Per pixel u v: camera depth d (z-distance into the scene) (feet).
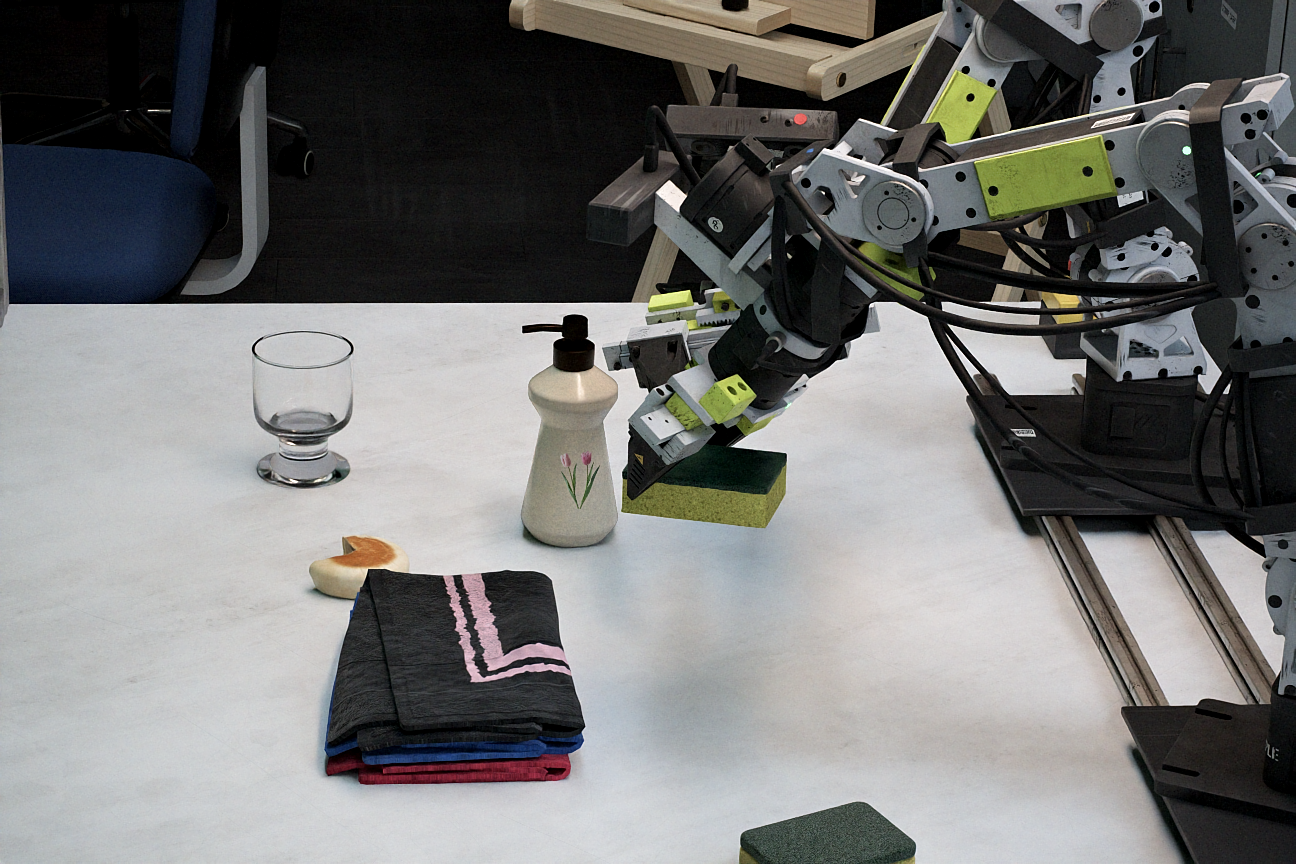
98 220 13.120
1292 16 13.767
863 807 6.701
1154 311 6.400
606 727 7.200
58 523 8.074
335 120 19.144
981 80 7.882
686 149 7.714
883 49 11.731
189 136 12.444
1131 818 6.912
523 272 16.899
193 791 6.872
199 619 7.615
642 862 6.671
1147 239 8.156
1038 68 19.385
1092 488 6.558
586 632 7.627
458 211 17.740
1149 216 8.115
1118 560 8.101
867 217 6.686
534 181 18.253
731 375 6.981
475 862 6.647
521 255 17.134
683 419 6.911
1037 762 7.124
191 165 13.835
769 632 7.661
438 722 6.879
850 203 6.700
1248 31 14.119
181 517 8.133
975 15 8.017
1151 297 6.407
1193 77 15.043
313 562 7.762
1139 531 8.265
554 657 7.113
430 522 8.159
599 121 19.312
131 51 17.683
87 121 17.634
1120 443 8.390
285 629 7.584
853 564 8.023
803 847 6.543
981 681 7.470
